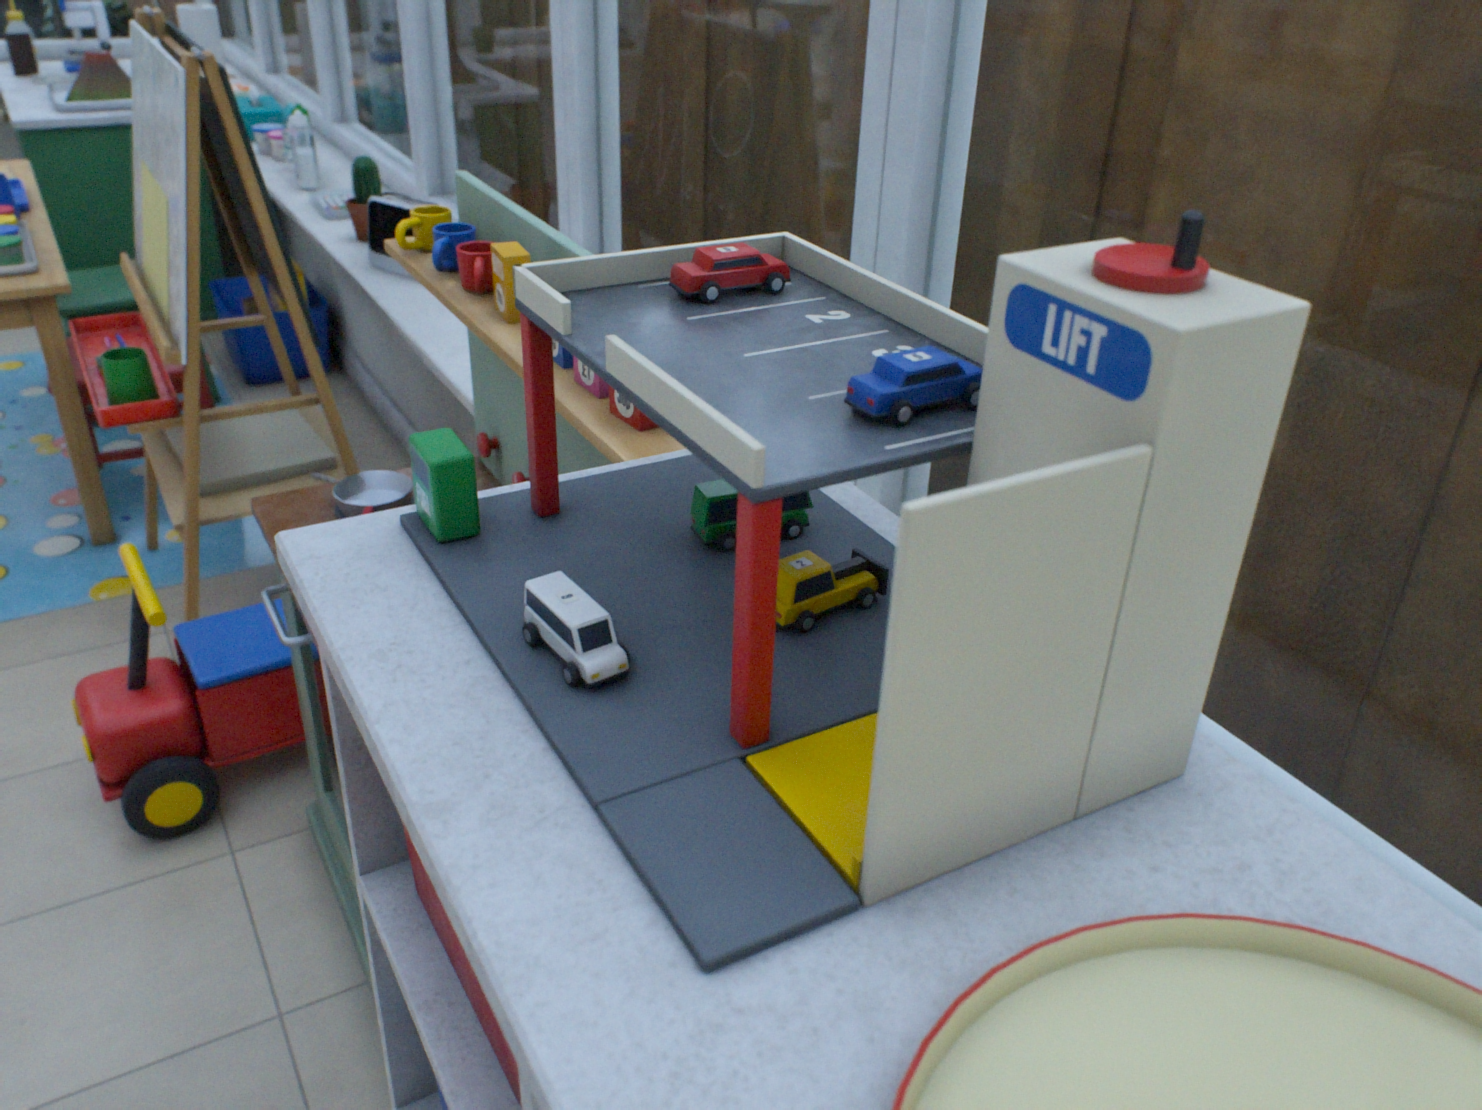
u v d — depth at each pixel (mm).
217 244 3638
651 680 680
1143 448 503
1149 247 545
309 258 3641
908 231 1211
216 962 1647
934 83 1150
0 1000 1586
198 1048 1531
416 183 2643
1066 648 536
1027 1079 472
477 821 589
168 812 1815
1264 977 519
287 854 1823
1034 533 491
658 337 721
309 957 1658
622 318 748
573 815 595
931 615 482
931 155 1184
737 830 578
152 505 2531
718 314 760
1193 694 605
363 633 725
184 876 1780
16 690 2148
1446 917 557
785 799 598
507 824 588
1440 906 562
